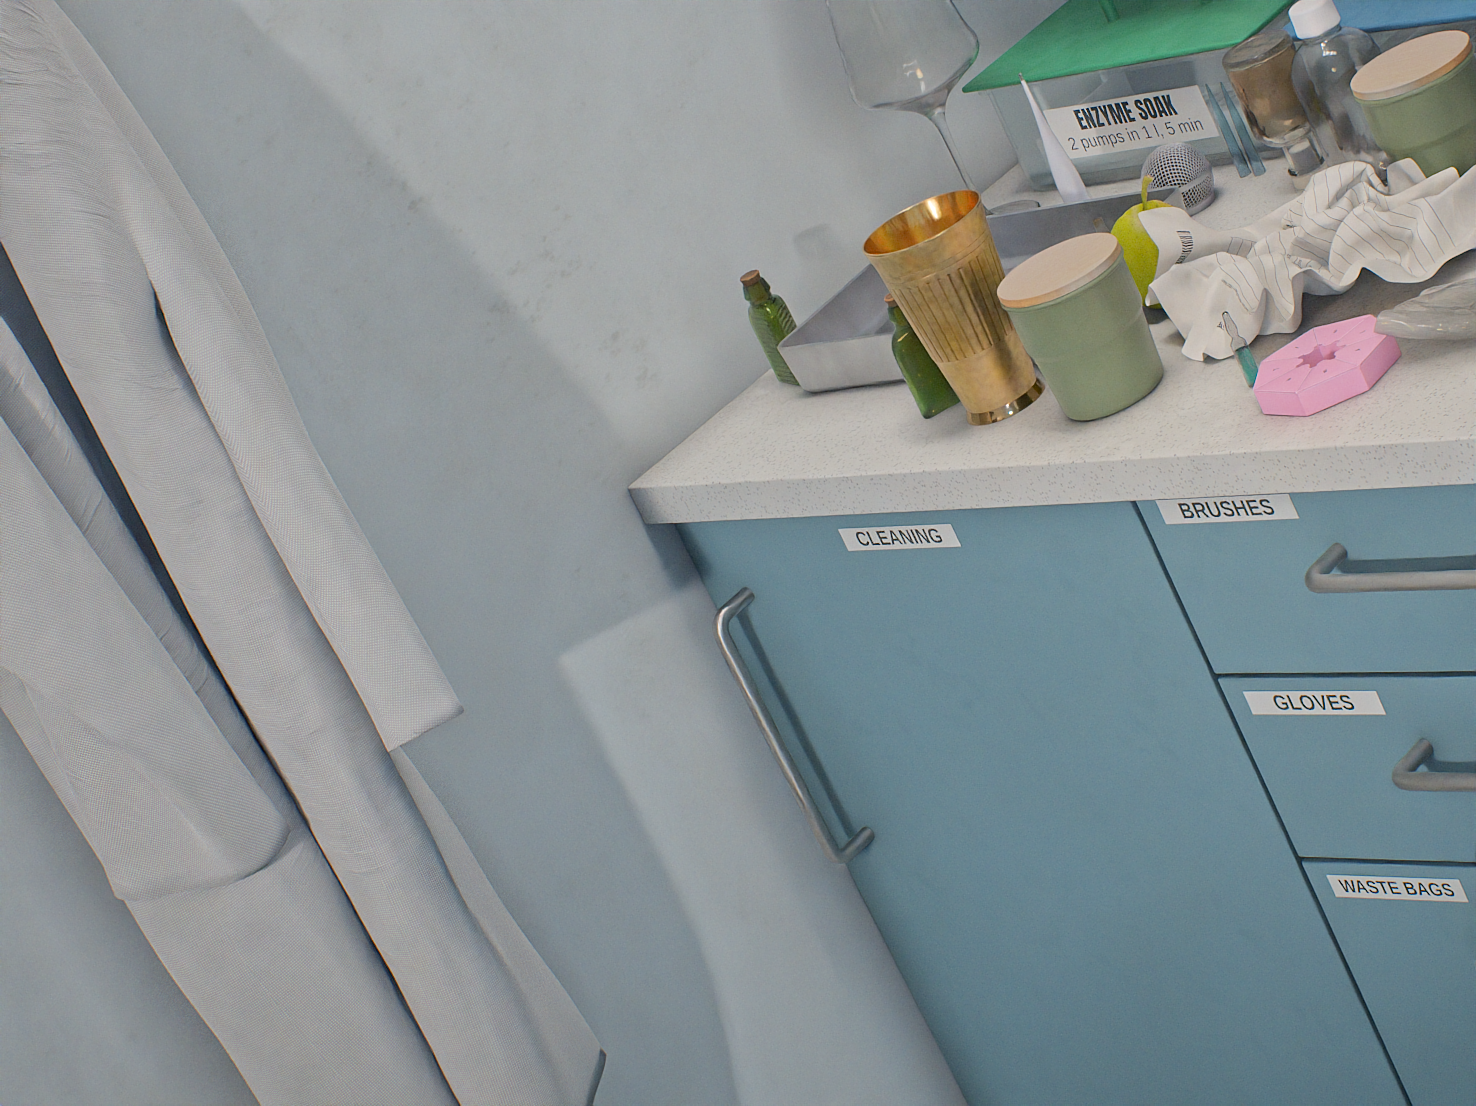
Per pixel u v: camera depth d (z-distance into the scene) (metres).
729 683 2.886
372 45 2.706
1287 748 2.560
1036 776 2.743
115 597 2.389
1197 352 2.575
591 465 2.813
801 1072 2.911
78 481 2.416
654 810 2.833
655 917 2.828
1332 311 2.545
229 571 2.437
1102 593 2.595
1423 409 2.345
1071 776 2.718
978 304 2.598
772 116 2.942
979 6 3.088
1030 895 2.821
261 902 2.487
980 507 2.594
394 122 2.715
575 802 2.787
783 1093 2.898
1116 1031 2.843
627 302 2.842
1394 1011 2.632
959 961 2.920
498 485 2.758
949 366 2.621
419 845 2.511
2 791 2.484
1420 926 2.570
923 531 2.678
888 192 3.015
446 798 2.713
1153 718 2.630
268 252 2.641
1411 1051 2.643
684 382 2.873
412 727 2.450
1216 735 2.598
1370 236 2.569
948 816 2.833
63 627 2.354
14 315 2.457
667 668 2.848
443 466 2.727
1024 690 2.701
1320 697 2.513
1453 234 2.540
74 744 2.435
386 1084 2.539
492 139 2.770
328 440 2.665
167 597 2.458
